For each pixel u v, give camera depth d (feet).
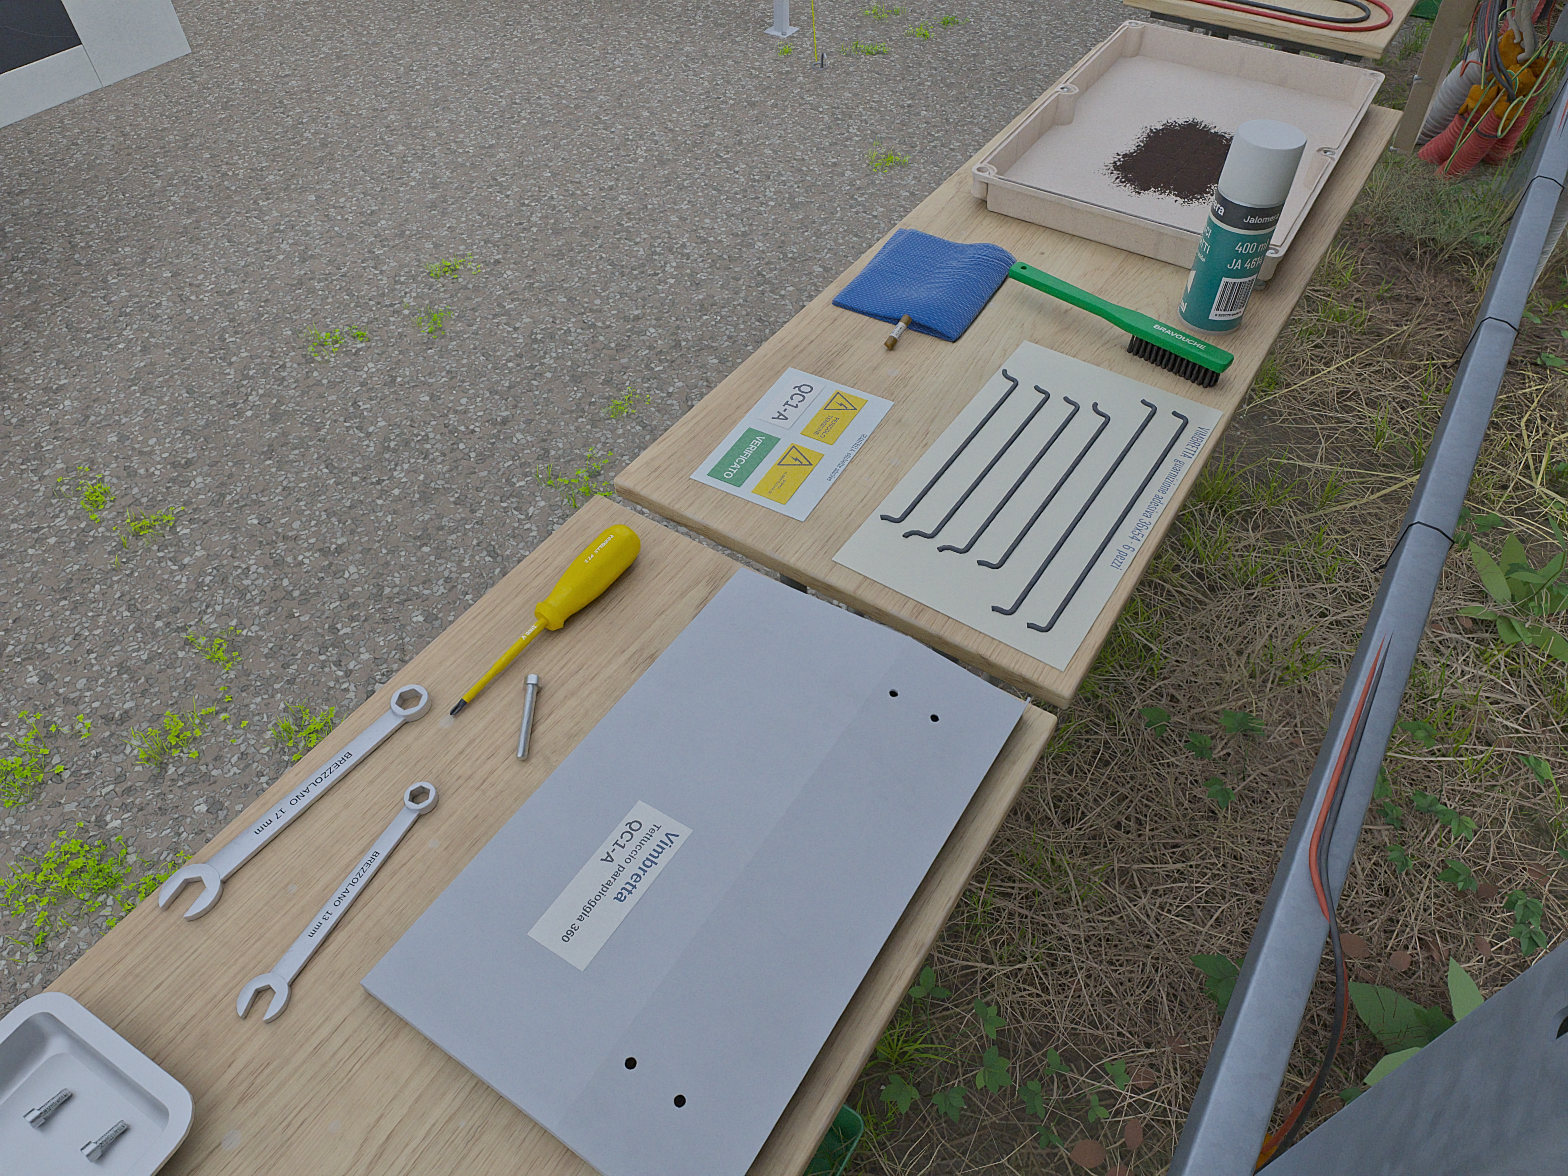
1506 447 7.144
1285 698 5.623
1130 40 5.009
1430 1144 1.484
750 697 2.484
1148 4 5.218
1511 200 9.236
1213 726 5.501
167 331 8.057
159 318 8.172
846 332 3.580
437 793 2.385
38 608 6.193
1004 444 3.185
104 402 7.480
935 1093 4.407
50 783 5.403
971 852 2.289
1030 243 3.961
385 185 9.571
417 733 2.496
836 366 3.453
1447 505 3.692
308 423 7.322
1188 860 5.113
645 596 2.784
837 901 2.150
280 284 8.488
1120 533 2.933
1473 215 8.486
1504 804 5.200
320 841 2.308
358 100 10.752
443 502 6.791
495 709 2.542
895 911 2.150
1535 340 7.754
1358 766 2.983
